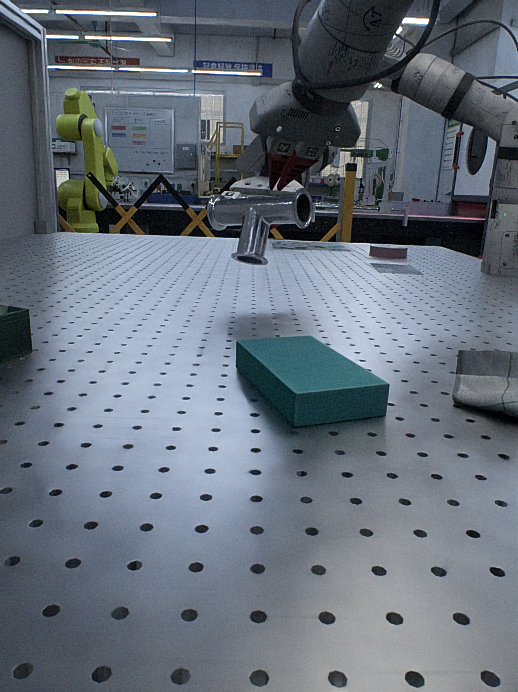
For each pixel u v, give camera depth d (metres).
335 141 0.553
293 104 0.503
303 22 7.195
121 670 0.163
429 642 0.178
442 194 7.543
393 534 0.236
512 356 0.387
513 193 1.005
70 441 0.309
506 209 1.018
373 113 9.945
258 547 0.224
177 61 9.654
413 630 0.183
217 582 0.203
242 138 7.737
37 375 0.411
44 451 0.296
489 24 6.089
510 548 0.229
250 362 0.411
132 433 0.322
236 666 0.167
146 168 6.935
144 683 0.159
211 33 9.486
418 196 7.769
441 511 0.255
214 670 0.165
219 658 0.169
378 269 1.065
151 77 9.688
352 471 0.289
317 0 7.100
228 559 0.216
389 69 0.419
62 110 6.730
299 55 0.468
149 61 9.649
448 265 1.177
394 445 0.321
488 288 0.897
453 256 1.362
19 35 1.352
